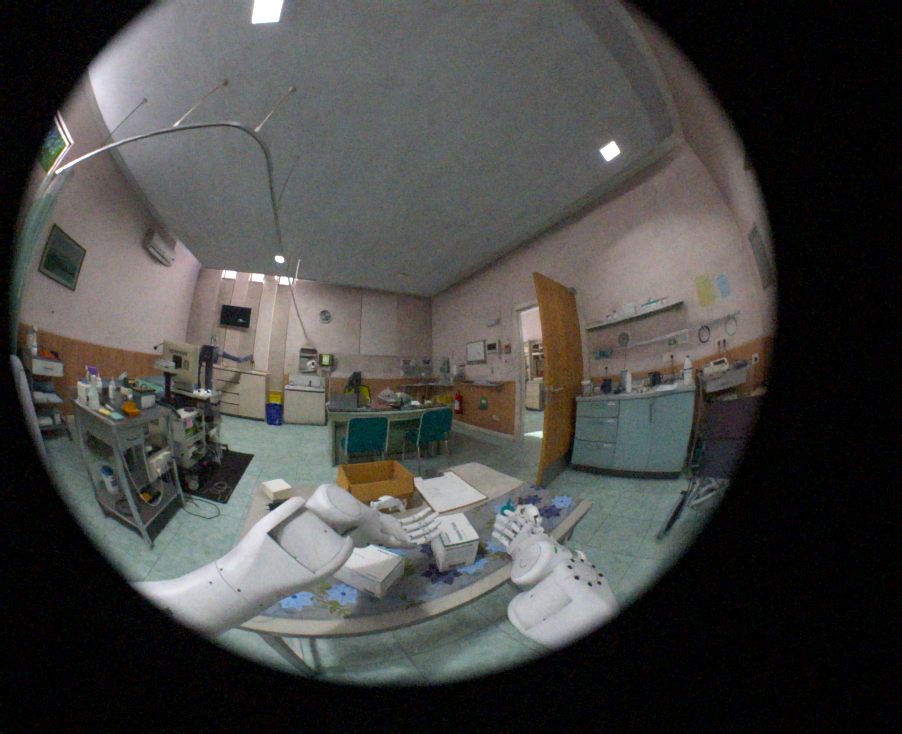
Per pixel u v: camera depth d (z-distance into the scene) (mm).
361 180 1907
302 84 913
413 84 978
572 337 1921
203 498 834
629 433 932
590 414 1402
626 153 934
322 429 3626
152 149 888
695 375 559
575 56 422
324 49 684
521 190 1851
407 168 1759
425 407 2683
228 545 498
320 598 139
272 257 3373
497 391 3274
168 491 571
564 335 1820
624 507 464
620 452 938
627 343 1409
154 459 549
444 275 4084
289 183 1862
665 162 733
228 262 3438
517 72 737
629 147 857
